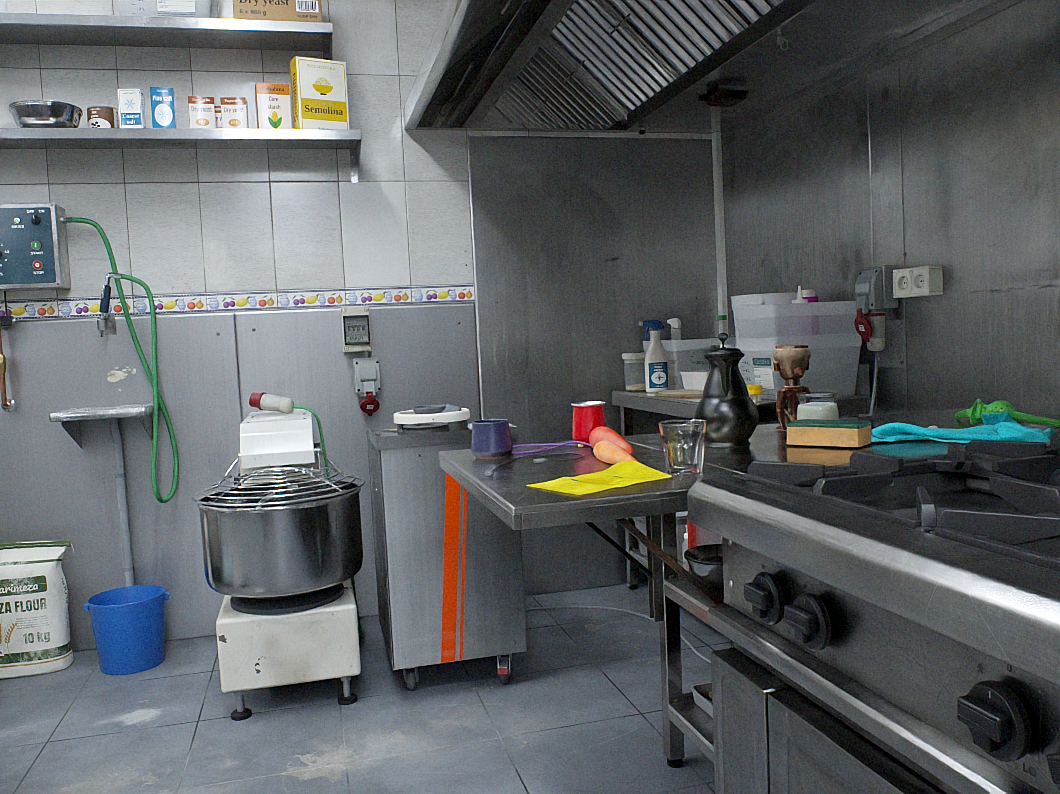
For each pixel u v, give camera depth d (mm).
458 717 2451
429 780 2100
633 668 2749
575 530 3619
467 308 3452
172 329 3170
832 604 1030
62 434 3092
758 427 2121
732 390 1776
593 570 3649
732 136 3556
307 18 2987
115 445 3098
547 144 3501
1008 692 747
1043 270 2100
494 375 3495
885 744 959
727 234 3659
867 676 971
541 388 3548
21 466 3062
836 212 2906
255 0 2934
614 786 2029
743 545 1125
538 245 3514
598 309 3594
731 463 1573
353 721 2455
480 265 3456
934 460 1350
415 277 3392
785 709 1098
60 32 2904
